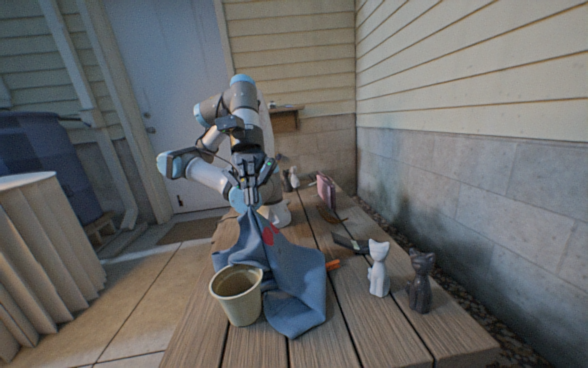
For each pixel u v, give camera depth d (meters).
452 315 0.363
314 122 2.086
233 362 0.329
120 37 1.821
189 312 0.428
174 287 1.294
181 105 2.044
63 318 1.120
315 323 0.367
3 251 0.929
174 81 1.972
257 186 0.446
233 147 0.450
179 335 0.382
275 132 2.055
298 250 0.548
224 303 0.358
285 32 1.809
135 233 1.958
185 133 2.130
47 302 1.077
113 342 0.990
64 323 1.125
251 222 0.431
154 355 0.912
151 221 2.225
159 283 1.343
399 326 0.355
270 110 1.797
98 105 1.827
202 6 1.815
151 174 2.081
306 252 0.538
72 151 1.671
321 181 0.860
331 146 2.185
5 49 1.634
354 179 2.336
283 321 0.384
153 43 1.861
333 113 2.067
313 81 1.963
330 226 0.693
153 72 1.931
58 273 1.108
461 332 0.335
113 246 1.802
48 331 1.060
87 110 1.706
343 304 0.407
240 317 0.372
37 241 1.038
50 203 1.125
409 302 0.383
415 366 0.305
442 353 0.310
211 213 2.326
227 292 0.414
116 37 1.818
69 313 1.118
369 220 0.703
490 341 0.319
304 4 1.763
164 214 2.209
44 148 1.485
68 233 1.192
